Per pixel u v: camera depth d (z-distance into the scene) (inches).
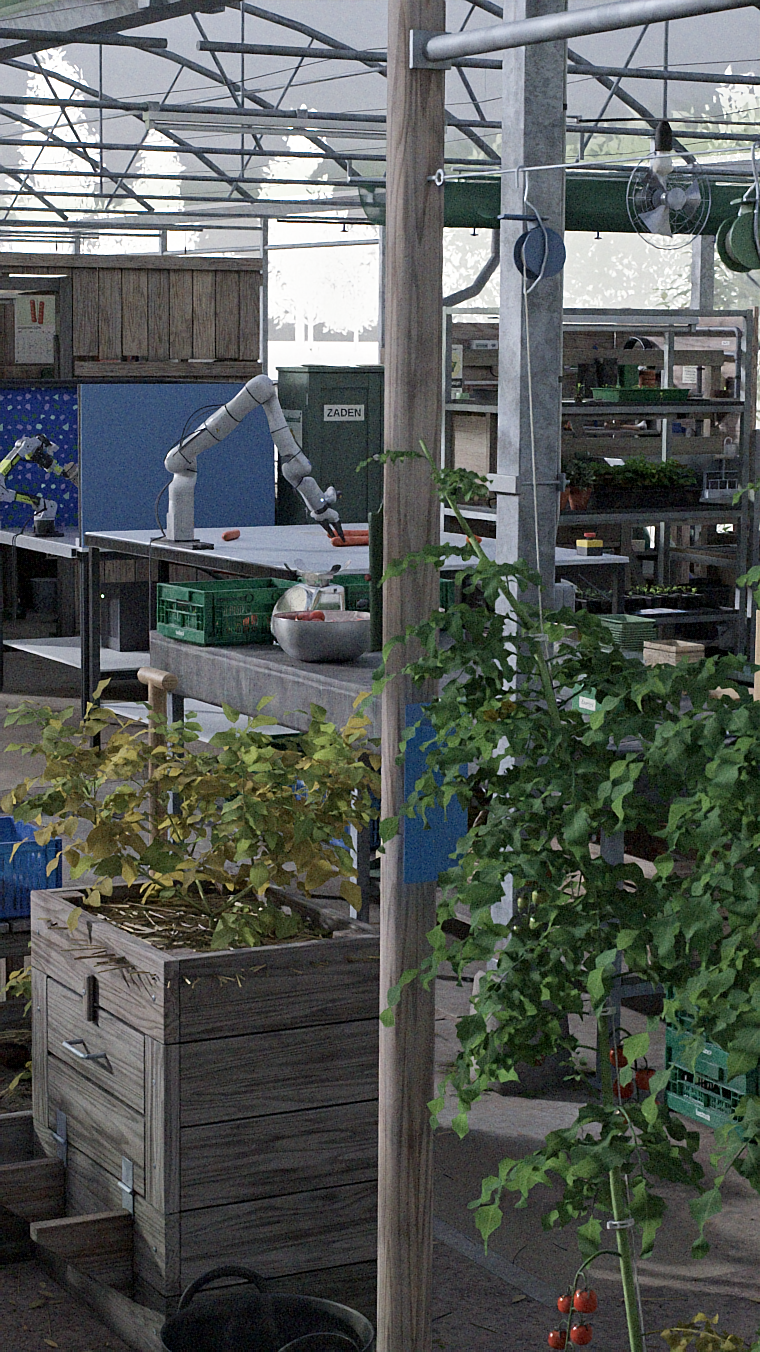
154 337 557.65
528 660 127.06
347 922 176.86
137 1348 172.95
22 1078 209.85
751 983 113.12
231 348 566.28
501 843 131.24
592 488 414.38
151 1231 169.71
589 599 420.09
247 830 163.11
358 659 292.67
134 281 553.97
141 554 385.30
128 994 170.87
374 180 457.85
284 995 169.82
